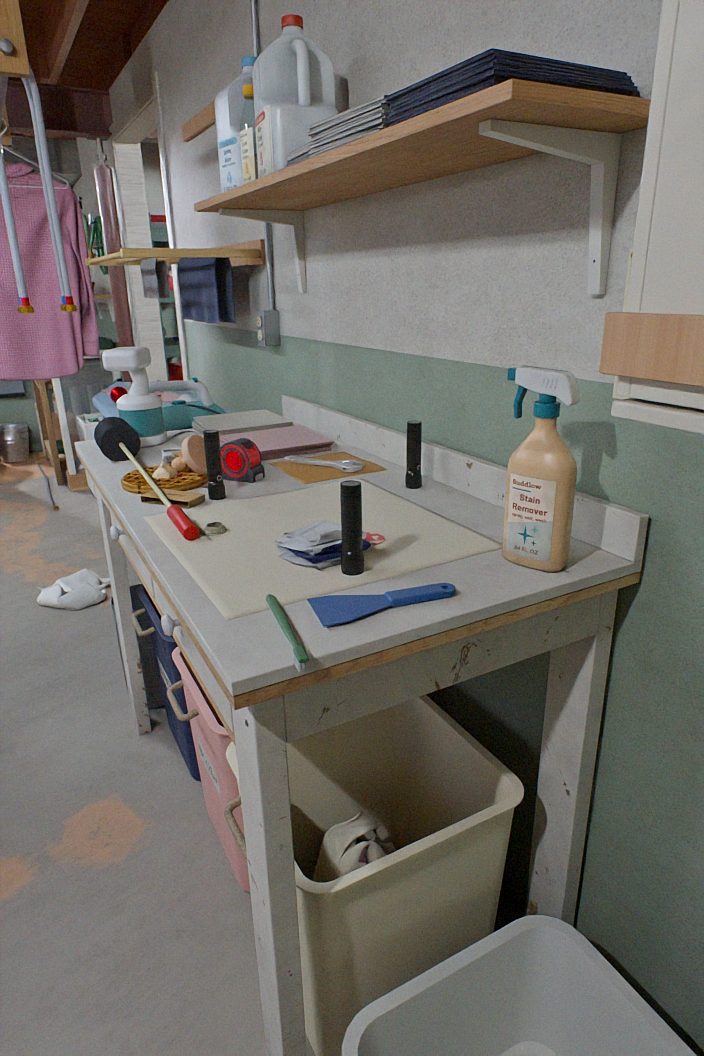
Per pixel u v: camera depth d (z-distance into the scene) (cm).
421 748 137.9
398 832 149.6
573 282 98.3
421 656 84.1
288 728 77.3
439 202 122.3
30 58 334.6
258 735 75.5
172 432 184.7
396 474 140.0
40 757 189.7
